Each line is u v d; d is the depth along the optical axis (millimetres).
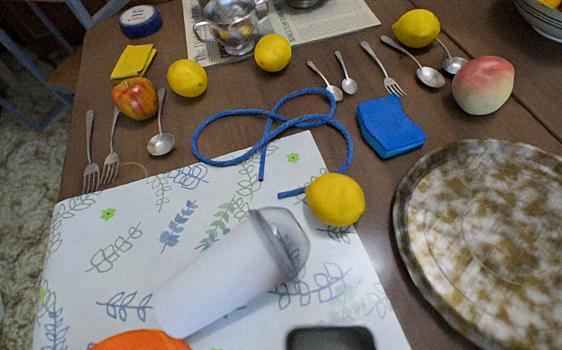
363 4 630
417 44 516
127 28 636
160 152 465
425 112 458
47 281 369
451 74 491
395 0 636
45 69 1956
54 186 1414
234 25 503
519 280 314
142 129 502
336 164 423
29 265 1205
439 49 535
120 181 446
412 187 383
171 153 466
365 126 423
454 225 353
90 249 388
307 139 453
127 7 1715
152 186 434
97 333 332
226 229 384
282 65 518
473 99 407
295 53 573
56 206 431
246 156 435
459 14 586
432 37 503
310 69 543
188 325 283
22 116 1521
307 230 372
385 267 339
